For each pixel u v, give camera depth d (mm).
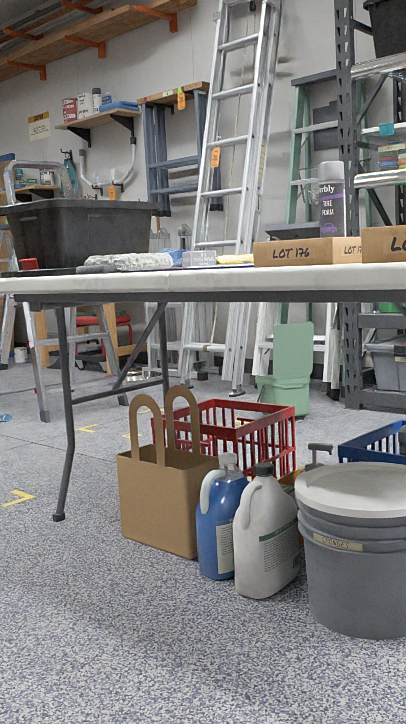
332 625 1384
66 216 1829
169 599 1555
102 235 1944
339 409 3373
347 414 3259
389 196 3732
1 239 5690
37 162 3647
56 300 1850
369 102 3288
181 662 1304
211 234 4618
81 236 1879
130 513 1890
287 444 2191
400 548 1306
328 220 1681
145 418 3400
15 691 1234
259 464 1573
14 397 4144
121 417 3450
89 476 2505
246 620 1446
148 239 2080
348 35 3080
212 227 4604
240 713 1144
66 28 4848
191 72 4528
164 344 2360
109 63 5033
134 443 1834
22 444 3014
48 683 1255
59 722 1143
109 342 3725
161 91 4730
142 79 4834
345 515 1300
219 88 4183
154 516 1823
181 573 1684
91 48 5139
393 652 1297
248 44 4039
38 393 3459
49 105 5569
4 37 5486
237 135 4354
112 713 1161
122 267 1725
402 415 3179
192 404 1859
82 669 1295
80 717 1154
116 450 2840
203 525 1626
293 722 1114
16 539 1948
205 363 4587
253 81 4106
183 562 1745
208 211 4166
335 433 2926
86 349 5388
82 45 5037
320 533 1351
